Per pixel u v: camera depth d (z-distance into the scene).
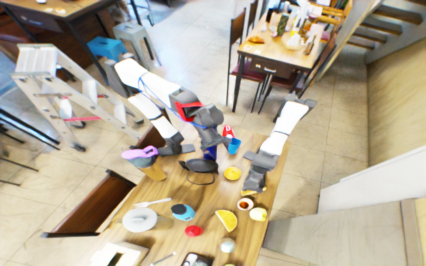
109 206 0.662
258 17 2.290
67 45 1.760
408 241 0.351
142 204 0.676
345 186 1.235
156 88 0.415
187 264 0.598
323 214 0.684
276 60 1.283
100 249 0.592
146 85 0.410
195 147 0.831
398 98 1.831
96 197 0.575
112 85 0.471
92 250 0.588
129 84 0.448
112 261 0.576
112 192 0.638
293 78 1.630
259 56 1.284
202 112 0.426
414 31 1.971
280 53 1.321
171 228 0.650
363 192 1.046
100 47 1.535
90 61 2.030
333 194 1.336
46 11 1.207
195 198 0.715
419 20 1.901
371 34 2.495
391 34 2.422
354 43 2.745
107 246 0.521
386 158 1.656
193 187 0.736
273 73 1.389
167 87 0.414
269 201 0.748
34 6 1.218
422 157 0.787
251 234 0.675
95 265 0.495
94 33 1.950
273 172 0.819
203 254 0.623
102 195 0.597
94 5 1.346
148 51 2.125
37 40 1.489
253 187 0.516
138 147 0.654
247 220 0.699
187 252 0.620
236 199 0.734
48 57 0.947
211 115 0.418
